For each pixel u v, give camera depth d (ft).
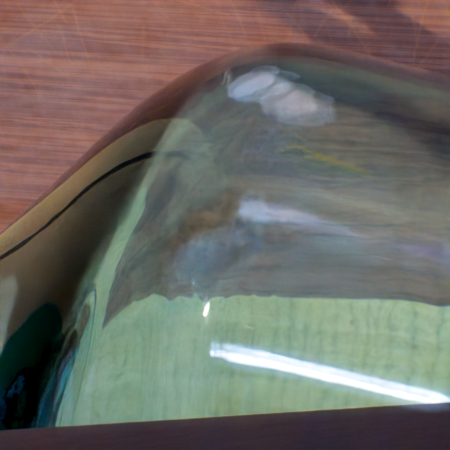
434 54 1.296
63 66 1.382
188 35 1.336
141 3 1.328
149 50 1.353
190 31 1.333
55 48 1.373
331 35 1.306
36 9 1.354
